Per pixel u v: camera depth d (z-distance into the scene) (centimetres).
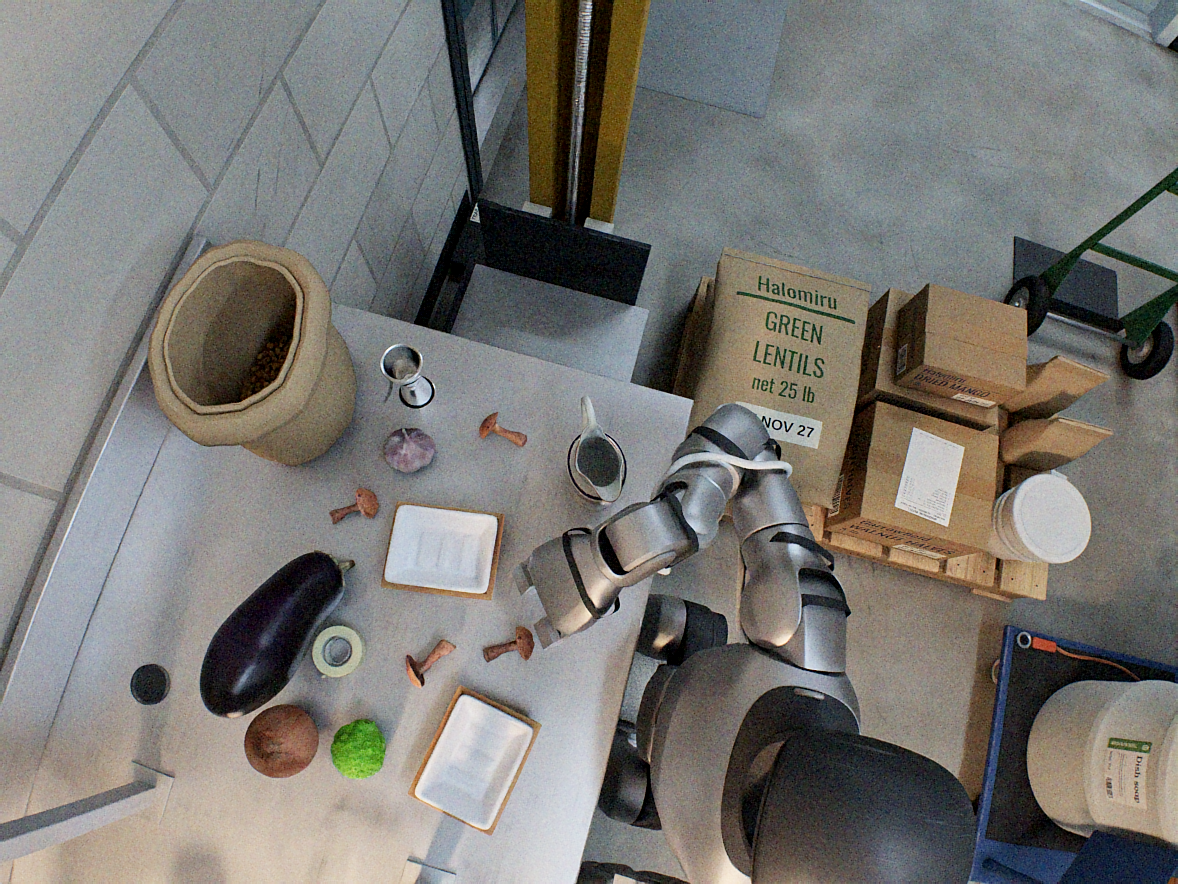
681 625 95.2
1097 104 224.0
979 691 162.1
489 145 202.2
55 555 65.8
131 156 64.2
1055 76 226.4
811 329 146.5
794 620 55.3
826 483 142.1
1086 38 234.8
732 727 53.8
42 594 64.7
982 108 218.5
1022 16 235.1
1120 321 189.8
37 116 51.4
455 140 164.6
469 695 70.2
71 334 63.1
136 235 68.5
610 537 56.2
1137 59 234.2
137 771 68.6
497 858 68.8
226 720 71.3
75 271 61.4
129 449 73.8
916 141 211.9
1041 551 139.4
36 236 55.4
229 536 77.2
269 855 67.4
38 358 59.6
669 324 187.5
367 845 68.4
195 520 77.6
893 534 145.1
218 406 60.1
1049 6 238.6
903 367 144.8
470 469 81.1
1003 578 156.5
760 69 215.8
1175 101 229.1
